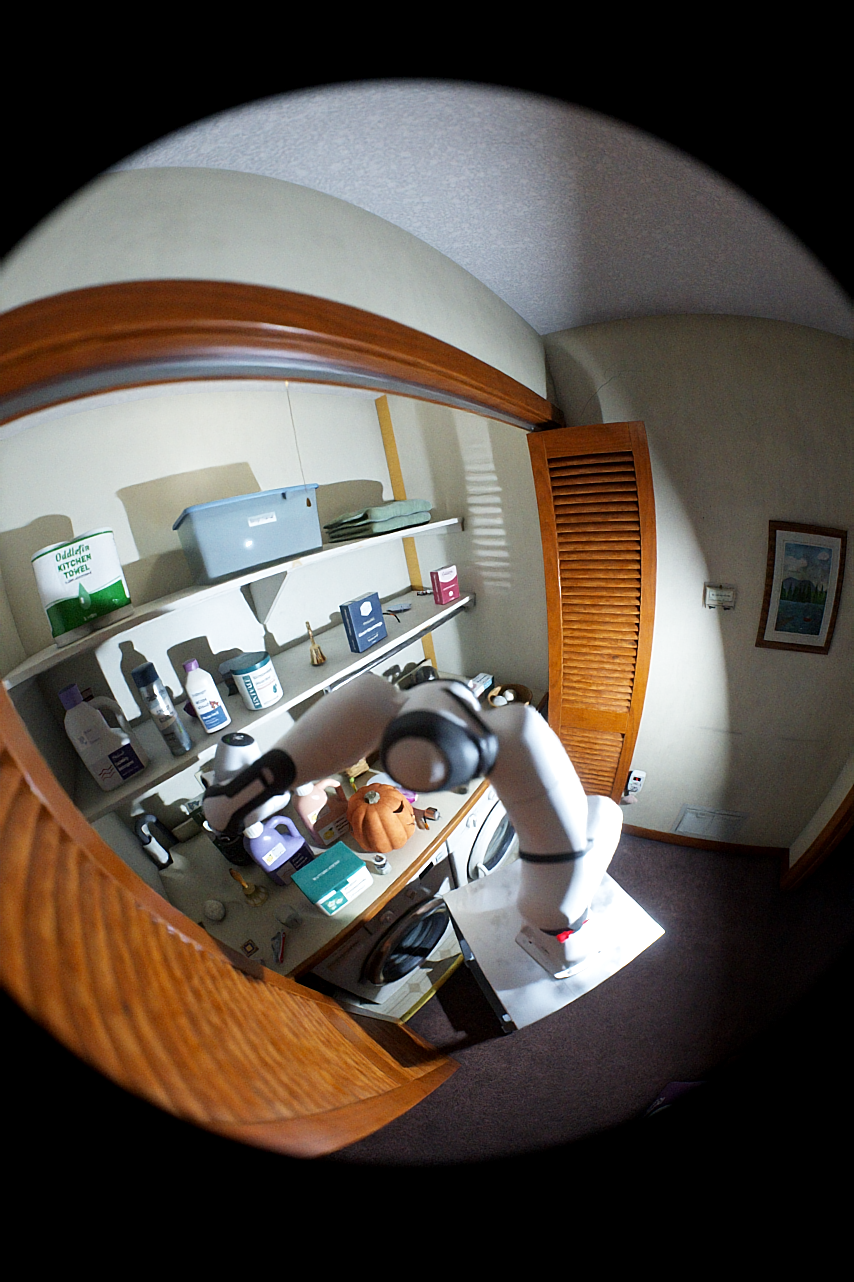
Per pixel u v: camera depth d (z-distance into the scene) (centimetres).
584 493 89.3
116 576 56.7
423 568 169.7
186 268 14.6
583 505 90.5
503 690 150.1
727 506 72.5
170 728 64.4
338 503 139.4
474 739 34.9
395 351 36.1
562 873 33.1
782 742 73.1
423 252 39.0
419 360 39.9
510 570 138.6
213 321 18.7
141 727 81.4
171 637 92.4
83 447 59.3
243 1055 8.5
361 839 79.3
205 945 23.9
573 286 53.3
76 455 58.1
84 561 49.2
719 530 77.5
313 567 133.6
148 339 15.8
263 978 28.9
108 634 50.4
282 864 73.2
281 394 109.7
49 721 55.3
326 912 63.1
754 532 68.3
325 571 138.3
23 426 37.9
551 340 86.2
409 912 81.8
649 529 80.0
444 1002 77.9
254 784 42.3
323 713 43.3
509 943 48.8
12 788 10.1
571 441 83.2
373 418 147.9
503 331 64.1
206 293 16.8
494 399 61.5
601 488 84.5
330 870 69.2
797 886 44.0
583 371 85.6
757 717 81.5
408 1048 39.5
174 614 92.8
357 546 100.1
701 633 92.9
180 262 13.7
